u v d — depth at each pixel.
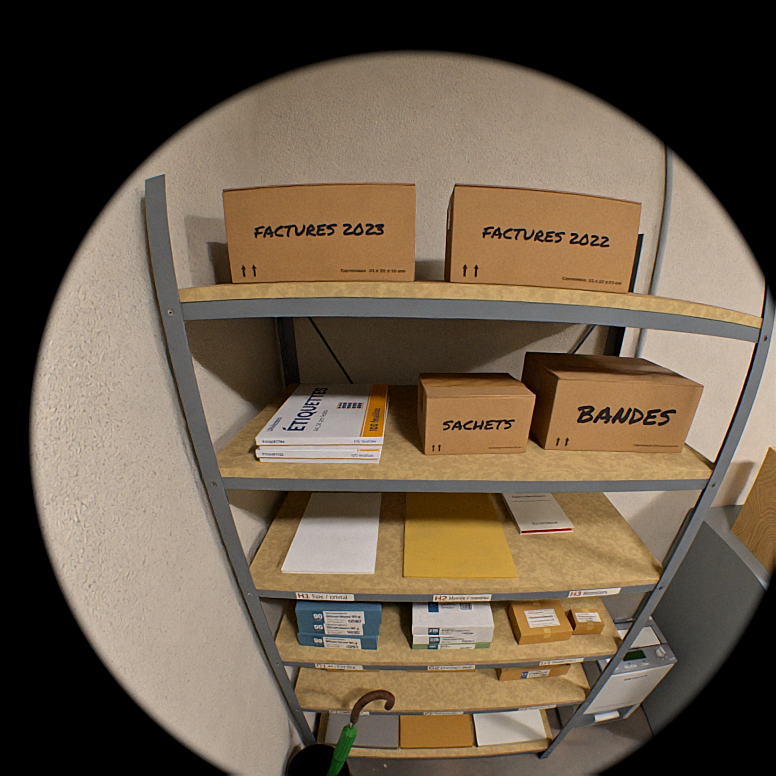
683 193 0.794
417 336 0.984
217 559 0.666
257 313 0.463
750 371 0.501
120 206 0.362
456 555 0.794
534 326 0.974
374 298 0.458
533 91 0.699
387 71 0.680
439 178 0.804
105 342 0.381
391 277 0.545
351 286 0.450
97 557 0.365
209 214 0.591
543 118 0.732
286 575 0.733
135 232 0.407
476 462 0.612
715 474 0.593
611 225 0.490
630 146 0.749
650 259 0.884
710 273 0.893
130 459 0.435
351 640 0.853
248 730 0.727
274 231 0.503
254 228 0.499
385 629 0.931
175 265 0.510
